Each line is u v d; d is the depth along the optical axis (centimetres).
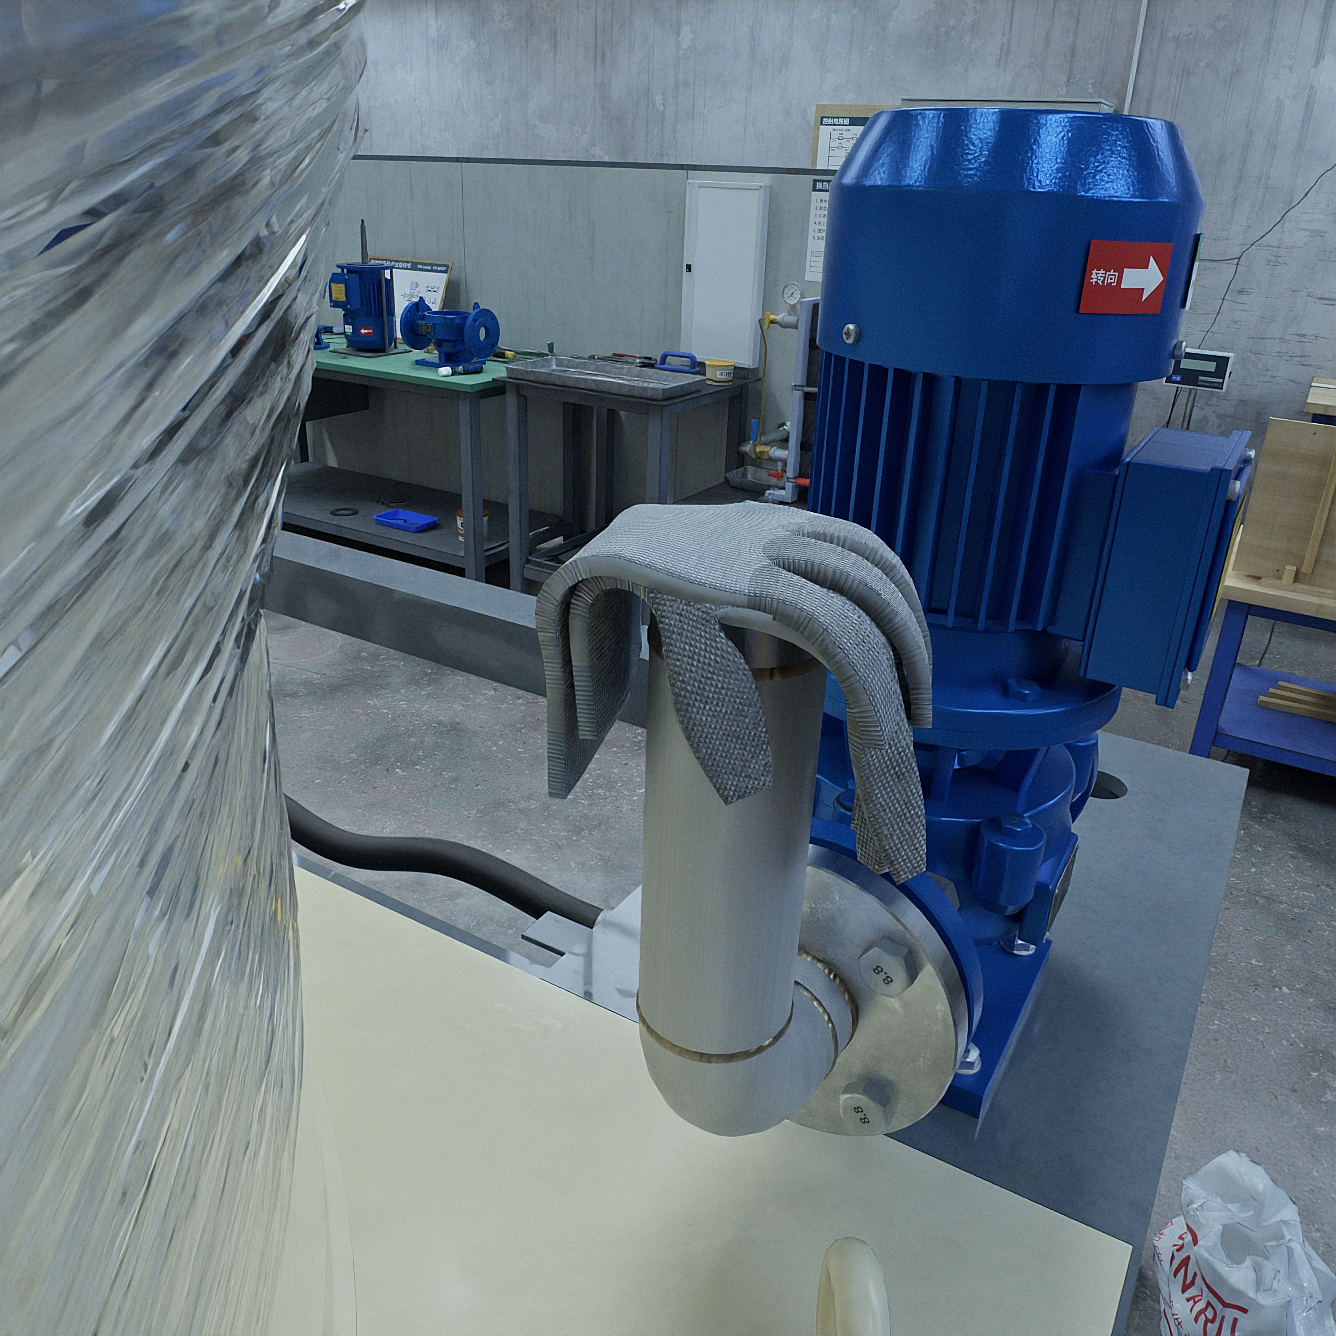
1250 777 289.3
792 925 40.8
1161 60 418.5
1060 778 62.9
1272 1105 183.1
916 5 456.4
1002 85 450.2
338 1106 62.2
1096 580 53.1
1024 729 54.8
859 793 34.6
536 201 387.7
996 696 55.7
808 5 478.6
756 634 34.5
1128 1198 58.5
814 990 51.6
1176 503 49.9
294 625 358.6
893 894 51.1
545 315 402.1
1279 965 217.5
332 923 77.4
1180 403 456.5
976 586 54.4
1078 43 430.9
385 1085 63.9
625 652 39.4
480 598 142.0
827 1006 51.4
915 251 48.3
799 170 336.7
